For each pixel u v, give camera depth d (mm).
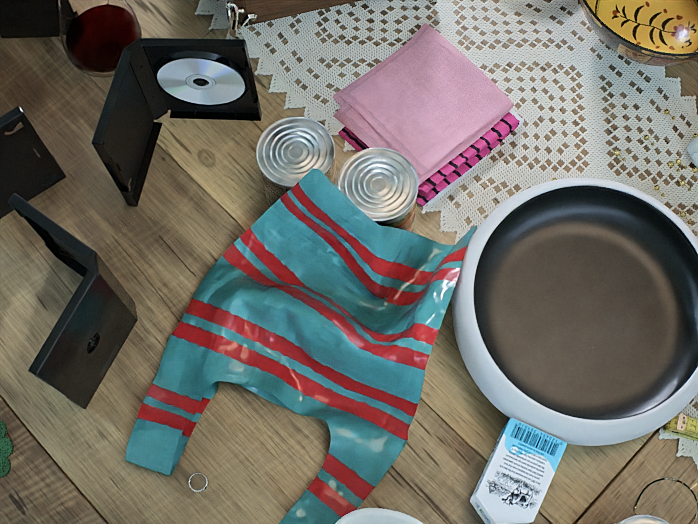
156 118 1074
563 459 931
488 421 947
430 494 924
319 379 962
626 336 961
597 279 983
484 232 936
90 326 882
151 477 937
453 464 933
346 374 939
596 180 952
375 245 938
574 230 1002
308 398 958
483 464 932
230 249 1009
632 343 958
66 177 1056
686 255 966
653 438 934
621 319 967
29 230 1034
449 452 938
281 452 942
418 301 953
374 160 951
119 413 960
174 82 1005
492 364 887
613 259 990
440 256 1004
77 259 999
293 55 1101
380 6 1119
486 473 869
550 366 952
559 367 952
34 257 1023
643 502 912
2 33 1114
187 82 1004
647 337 959
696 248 922
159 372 973
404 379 903
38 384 973
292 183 947
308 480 932
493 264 989
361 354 900
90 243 1027
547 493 919
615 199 988
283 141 965
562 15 1109
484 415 949
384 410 947
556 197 994
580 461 929
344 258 978
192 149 1062
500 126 1042
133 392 968
